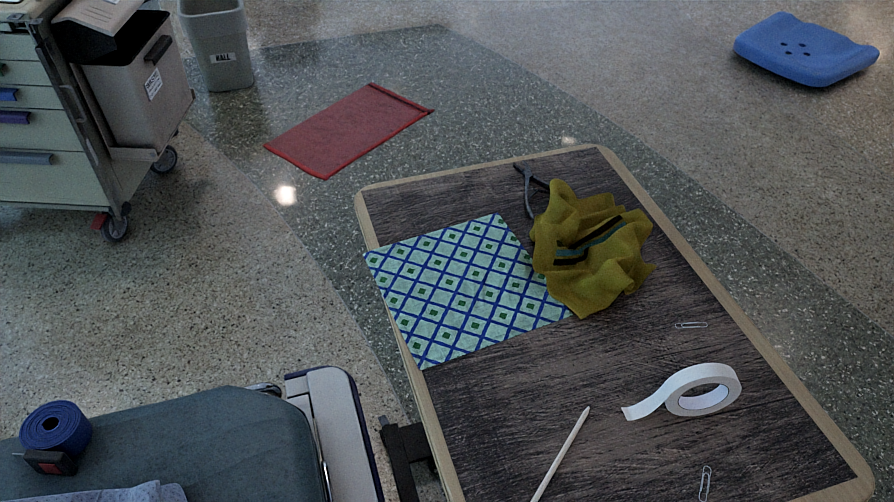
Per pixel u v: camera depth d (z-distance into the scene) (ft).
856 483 2.584
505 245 3.514
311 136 9.093
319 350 6.507
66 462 3.232
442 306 3.208
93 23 5.734
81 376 6.271
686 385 2.599
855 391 6.211
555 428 2.744
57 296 6.985
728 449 2.681
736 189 8.335
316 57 10.658
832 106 9.725
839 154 8.879
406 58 10.654
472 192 3.833
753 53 10.312
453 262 3.422
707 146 8.989
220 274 7.228
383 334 6.654
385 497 5.447
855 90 10.049
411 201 3.772
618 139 9.092
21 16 5.445
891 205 8.134
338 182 8.380
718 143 9.040
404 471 5.346
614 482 2.578
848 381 6.290
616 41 11.114
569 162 4.044
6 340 6.568
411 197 3.797
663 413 2.798
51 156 6.609
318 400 4.115
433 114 9.502
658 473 2.606
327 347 6.533
